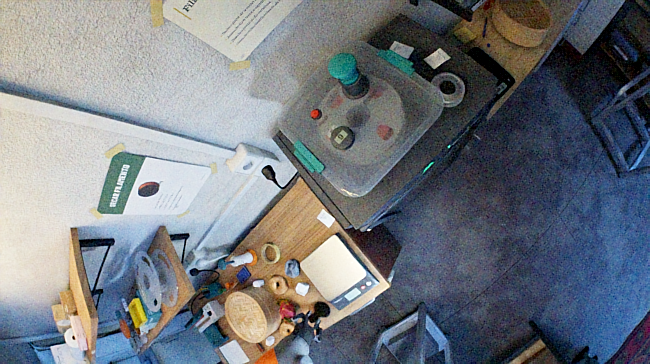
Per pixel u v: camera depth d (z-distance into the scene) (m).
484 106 0.446
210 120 0.492
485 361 1.223
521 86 1.279
